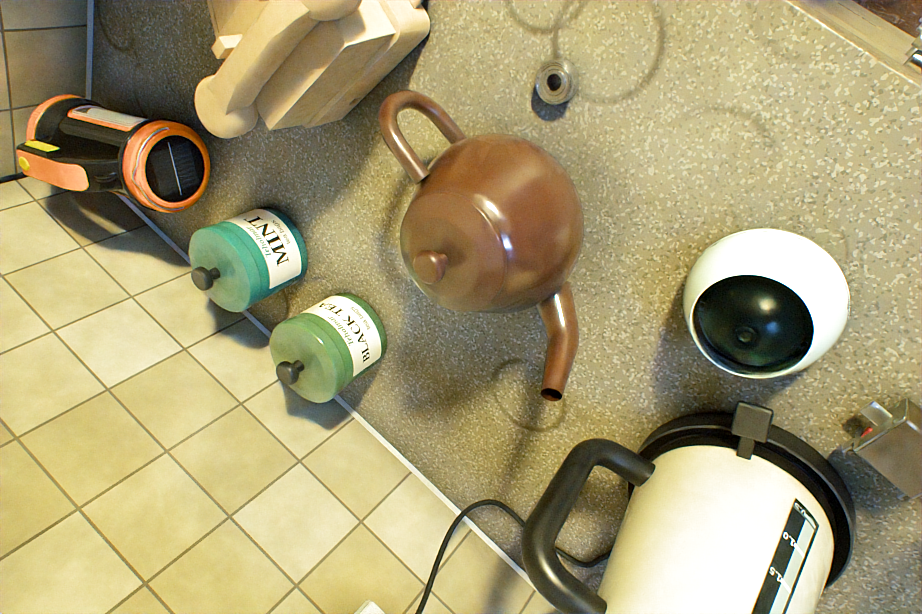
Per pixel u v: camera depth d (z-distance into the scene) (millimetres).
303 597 646
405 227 469
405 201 623
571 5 461
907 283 417
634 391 569
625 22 446
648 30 440
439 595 704
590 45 466
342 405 816
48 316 737
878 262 421
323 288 748
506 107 522
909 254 410
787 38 398
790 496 469
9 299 731
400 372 735
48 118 754
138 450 677
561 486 478
